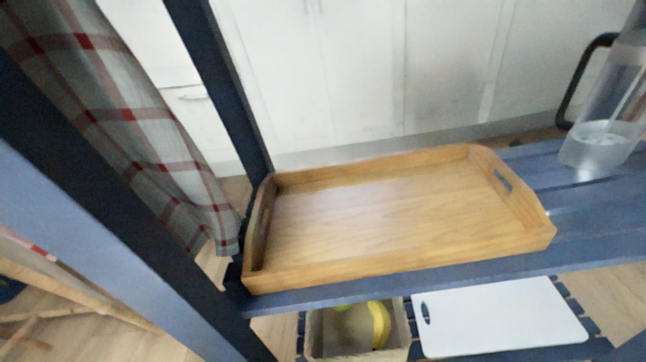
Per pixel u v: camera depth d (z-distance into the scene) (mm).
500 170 400
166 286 217
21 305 1042
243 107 441
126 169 304
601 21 1234
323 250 373
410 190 451
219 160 1460
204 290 262
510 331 616
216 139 1391
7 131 140
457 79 1303
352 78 1256
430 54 1225
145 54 1156
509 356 590
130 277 207
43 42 241
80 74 253
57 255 187
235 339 306
